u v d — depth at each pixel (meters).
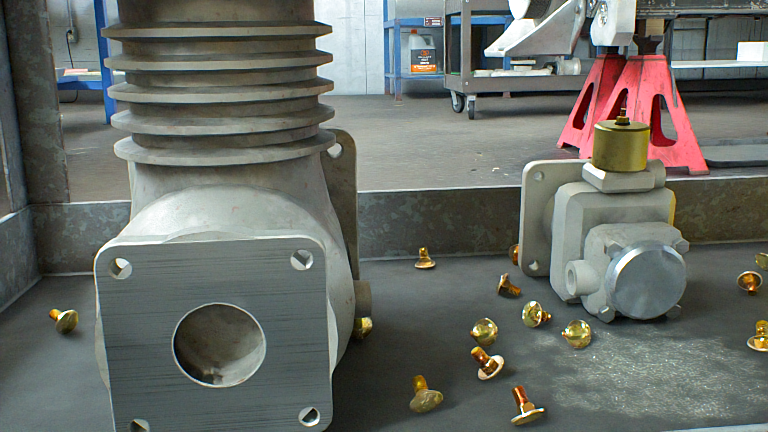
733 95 4.765
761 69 5.090
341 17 5.423
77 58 5.275
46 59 0.648
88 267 0.692
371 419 0.412
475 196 0.720
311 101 0.407
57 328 0.535
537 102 4.464
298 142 0.394
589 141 2.100
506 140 2.681
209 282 0.339
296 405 0.361
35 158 0.667
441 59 5.579
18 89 0.651
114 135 3.070
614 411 0.416
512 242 0.736
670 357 0.486
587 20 2.034
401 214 0.716
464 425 0.404
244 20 0.362
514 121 3.356
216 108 0.369
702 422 0.402
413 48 4.858
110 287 0.334
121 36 0.362
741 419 0.405
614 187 0.549
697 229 0.756
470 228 0.727
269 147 0.381
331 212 0.461
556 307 0.583
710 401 0.426
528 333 0.531
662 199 0.560
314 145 0.396
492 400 0.432
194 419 0.357
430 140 2.720
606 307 0.536
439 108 4.149
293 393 0.359
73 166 2.241
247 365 0.366
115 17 5.242
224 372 0.367
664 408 0.418
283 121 0.375
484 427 0.401
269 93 0.367
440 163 2.174
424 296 0.614
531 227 0.647
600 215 0.555
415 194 0.713
